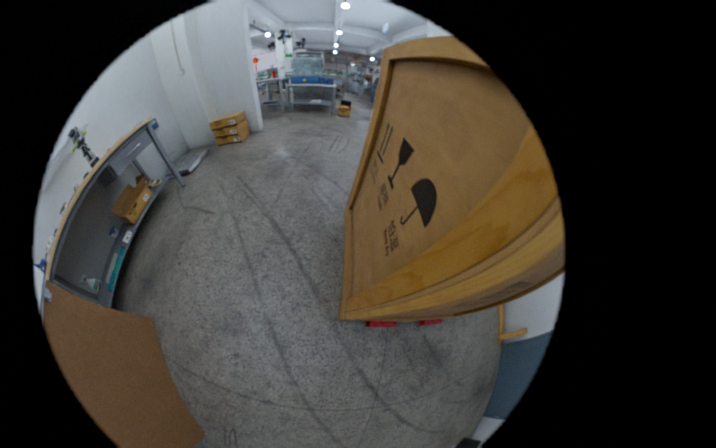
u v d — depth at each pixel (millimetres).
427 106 131
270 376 601
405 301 227
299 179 1171
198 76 689
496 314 537
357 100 3344
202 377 567
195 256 896
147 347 498
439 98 90
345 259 809
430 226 201
